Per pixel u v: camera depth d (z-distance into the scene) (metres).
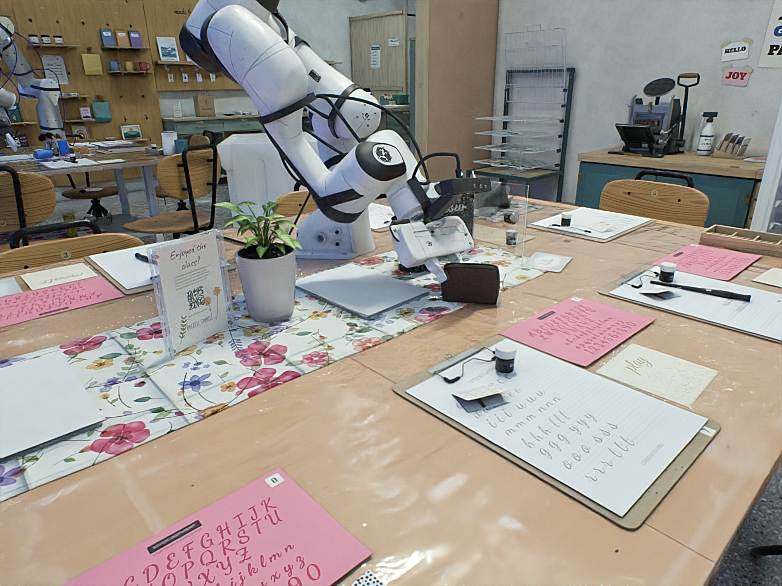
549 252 1.310
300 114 0.980
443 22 3.492
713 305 0.978
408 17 8.234
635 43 3.211
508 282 1.112
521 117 3.760
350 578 0.453
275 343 0.863
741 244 1.301
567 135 3.656
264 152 2.725
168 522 0.514
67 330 0.920
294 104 0.928
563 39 3.531
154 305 1.021
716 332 0.887
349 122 1.136
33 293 1.079
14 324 0.945
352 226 1.270
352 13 7.577
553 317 0.946
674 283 1.086
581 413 0.665
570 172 3.739
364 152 0.936
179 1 5.945
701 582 0.446
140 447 0.621
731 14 2.827
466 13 3.614
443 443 0.622
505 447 0.605
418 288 1.063
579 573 0.456
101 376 0.771
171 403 0.703
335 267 1.215
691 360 0.799
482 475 0.570
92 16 5.427
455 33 3.592
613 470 0.567
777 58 2.730
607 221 1.569
